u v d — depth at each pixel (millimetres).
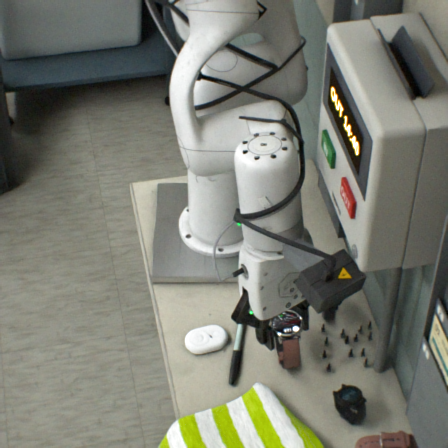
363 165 1079
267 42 1432
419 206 1099
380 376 1447
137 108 3305
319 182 1538
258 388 1396
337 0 1322
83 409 2524
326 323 1511
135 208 1673
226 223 1552
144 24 3377
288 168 1241
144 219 1656
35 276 2818
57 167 3116
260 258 1321
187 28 1386
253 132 1294
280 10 1398
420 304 1305
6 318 2718
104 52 3274
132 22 3226
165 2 1372
